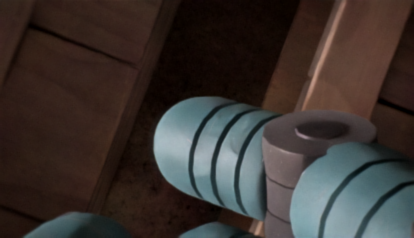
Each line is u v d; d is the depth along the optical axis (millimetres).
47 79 707
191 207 1430
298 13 1250
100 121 708
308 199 189
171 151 221
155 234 1427
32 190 704
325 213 184
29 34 707
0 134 704
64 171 706
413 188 174
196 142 217
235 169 208
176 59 1434
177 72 1433
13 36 690
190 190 223
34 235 240
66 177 706
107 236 240
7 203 703
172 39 1434
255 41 1440
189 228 1429
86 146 707
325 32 660
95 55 709
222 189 213
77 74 708
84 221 242
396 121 639
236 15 1439
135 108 1273
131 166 1427
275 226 205
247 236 238
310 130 203
